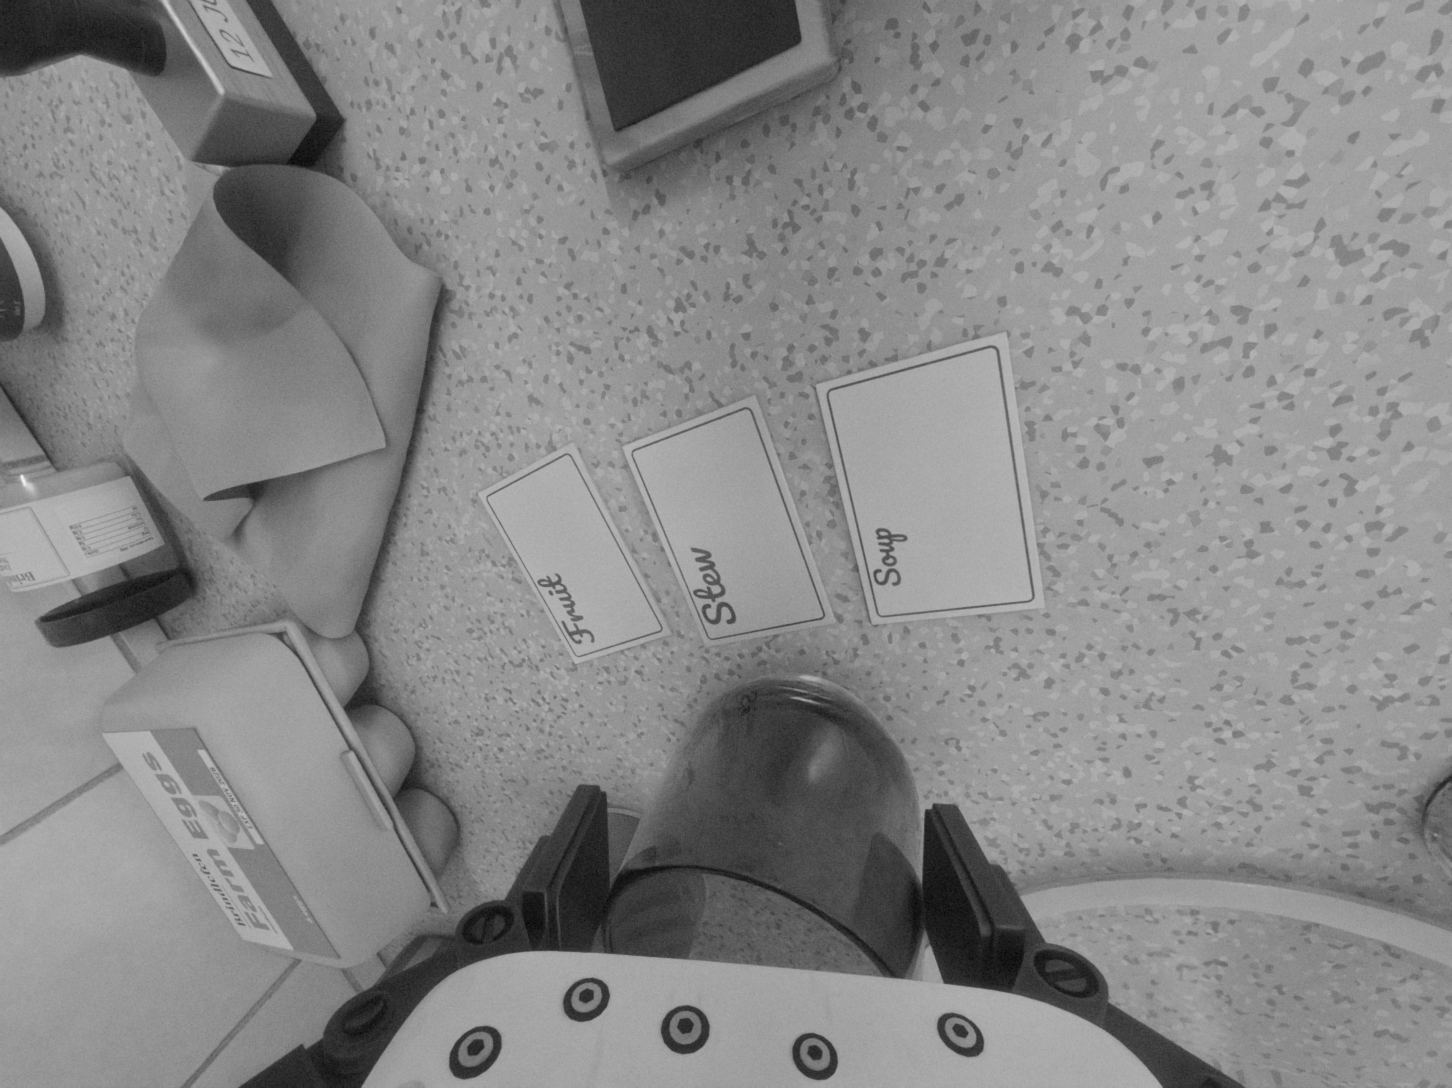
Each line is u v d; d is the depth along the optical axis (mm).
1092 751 176
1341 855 163
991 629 173
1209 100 118
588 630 224
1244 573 146
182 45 147
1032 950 103
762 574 190
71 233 243
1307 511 137
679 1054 71
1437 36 105
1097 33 120
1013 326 143
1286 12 110
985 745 187
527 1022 76
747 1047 72
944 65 130
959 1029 73
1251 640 151
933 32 128
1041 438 150
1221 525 144
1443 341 119
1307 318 125
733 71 132
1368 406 127
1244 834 170
